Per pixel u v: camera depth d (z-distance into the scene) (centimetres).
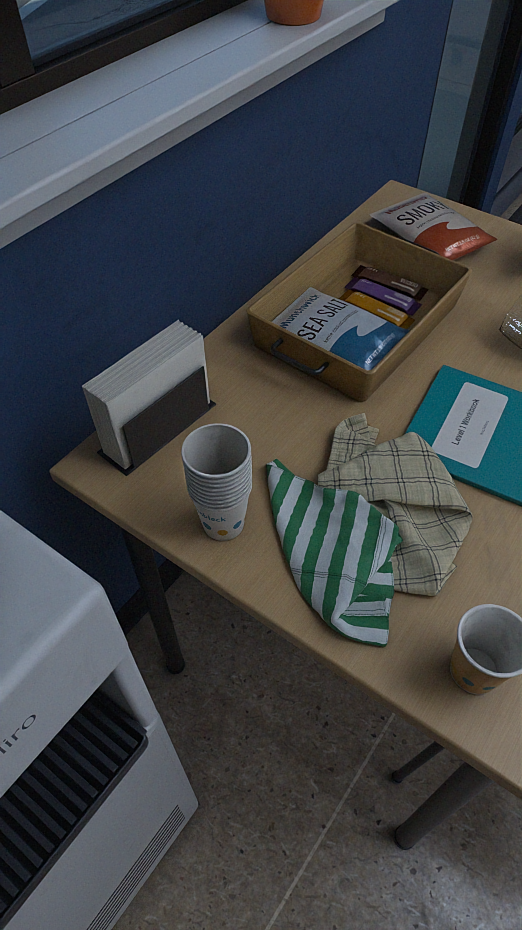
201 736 134.3
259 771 130.2
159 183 88.8
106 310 92.1
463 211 122.2
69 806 72.0
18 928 72.5
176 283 102.6
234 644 146.6
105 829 81.7
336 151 124.5
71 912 86.7
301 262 112.0
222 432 70.3
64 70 77.5
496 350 98.4
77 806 69.6
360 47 114.2
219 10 93.2
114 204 83.8
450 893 117.7
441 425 87.8
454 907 116.4
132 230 88.8
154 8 85.7
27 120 72.6
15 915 69.7
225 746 133.1
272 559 75.9
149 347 79.6
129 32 82.7
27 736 52.7
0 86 72.4
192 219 98.3
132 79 79.4
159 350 79.3
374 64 120.8
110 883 96.4
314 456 85.5
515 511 80.3
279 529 77.2
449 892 117.8
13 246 74.1
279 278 109.2
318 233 134.4
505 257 113.2
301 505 79.8
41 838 67.7
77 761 72.3
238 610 151.7
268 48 85.5
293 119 107.7
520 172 275.6
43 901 75.1
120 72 80.6
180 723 135.9
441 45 140.2
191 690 140.1
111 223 84.9
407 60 130.7
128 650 62.7
